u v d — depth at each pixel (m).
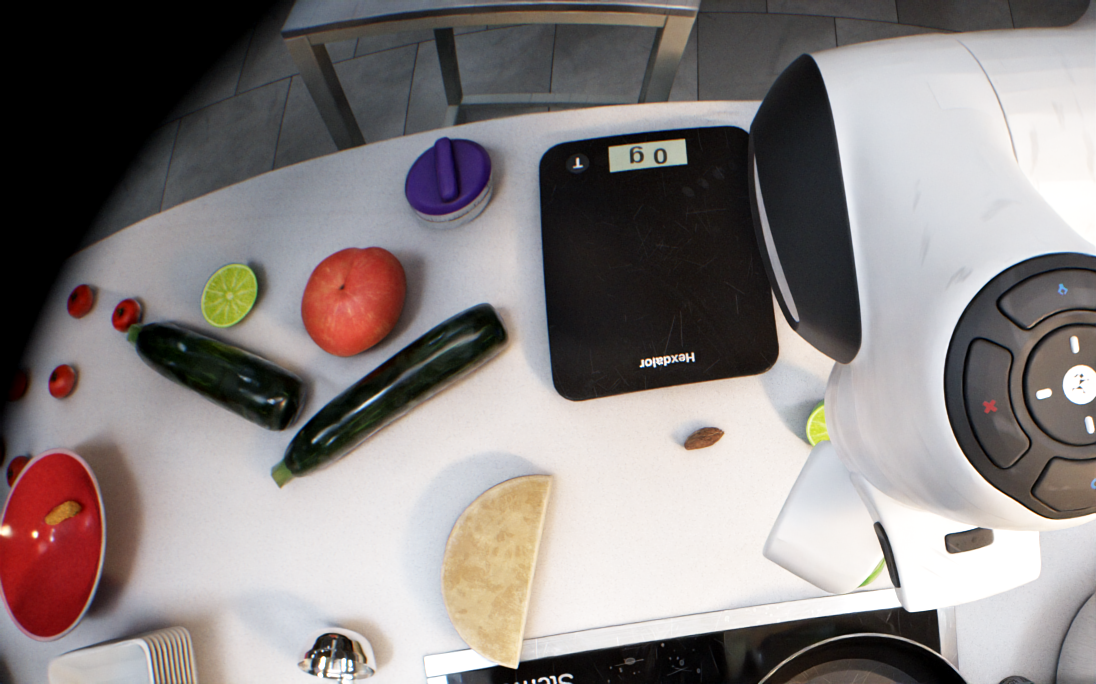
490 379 0.547
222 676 0.502
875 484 0.324
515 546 0.551
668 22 0.523
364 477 0.525
